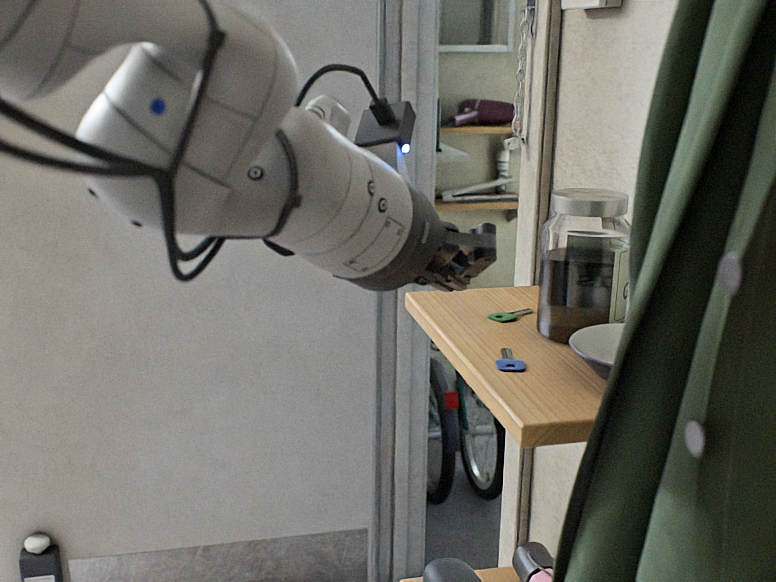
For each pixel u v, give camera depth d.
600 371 0.656
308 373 1.912
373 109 0.573
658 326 0.460
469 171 3.199
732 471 0.401
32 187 1.684
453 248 0.577
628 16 0.791
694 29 0.440
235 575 2.016
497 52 3.096
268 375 1.894
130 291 1.780
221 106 0.363
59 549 1.899
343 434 1.972
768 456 0.395
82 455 1.858
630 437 0.477
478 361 0.710
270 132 0.390
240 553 2.002
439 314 0.829
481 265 0.604
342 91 1.755
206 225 0.397
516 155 3.219
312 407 1.937
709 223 0.438
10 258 1.713
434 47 1.827
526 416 0.608
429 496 2.486
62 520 1.890
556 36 0.933
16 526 1.872
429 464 2.770
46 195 1.693
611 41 0.825
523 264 1.025
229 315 1.838
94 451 1.861
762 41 0.409
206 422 1.895
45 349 1.778
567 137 0.931
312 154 0.439
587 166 0.888
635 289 0.464
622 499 0.484
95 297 1.769
